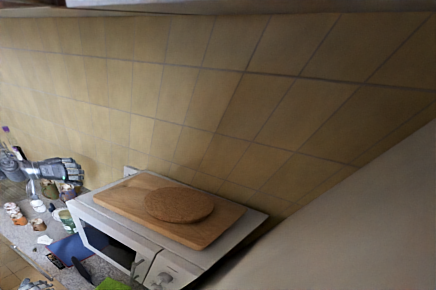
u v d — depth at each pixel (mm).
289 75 269
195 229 353
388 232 87
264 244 326
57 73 520
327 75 249
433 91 213
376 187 158
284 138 324
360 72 233
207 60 311
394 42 206
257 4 145
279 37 250
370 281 68
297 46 247
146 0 147
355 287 71
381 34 207
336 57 235
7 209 755
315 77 256
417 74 212
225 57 295
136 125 488
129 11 228
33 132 848
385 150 266
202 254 339
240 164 401
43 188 786
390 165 187
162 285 456
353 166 298
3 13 297
